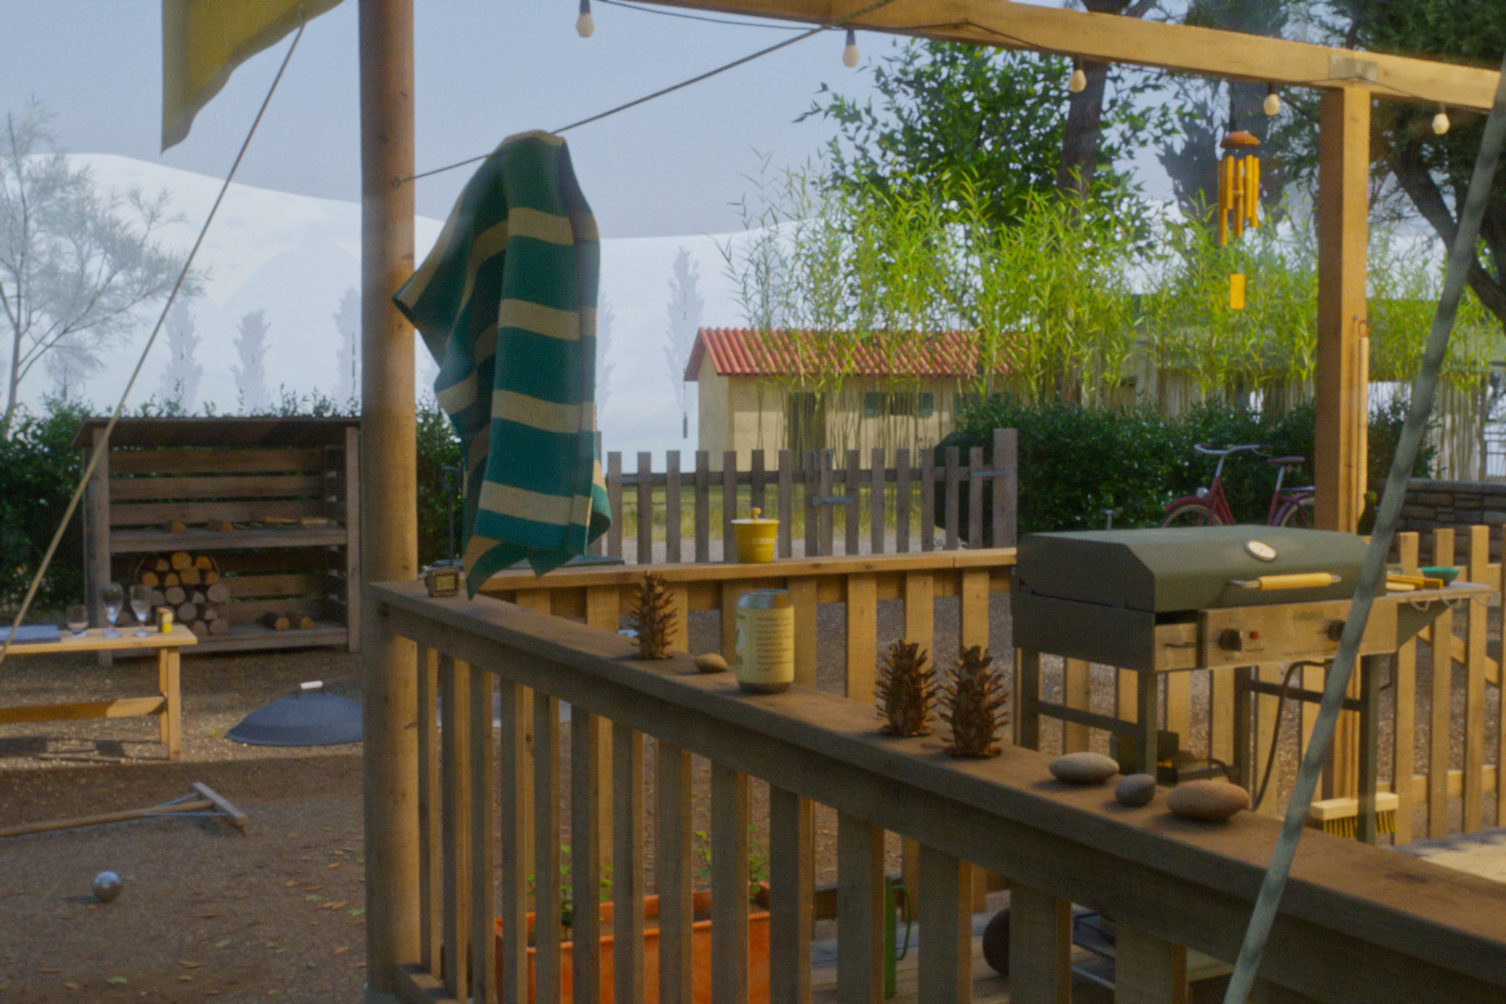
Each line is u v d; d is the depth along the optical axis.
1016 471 11.975
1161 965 1.412
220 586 8.658
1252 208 4.330
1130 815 1.355
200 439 8.901
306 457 9.285
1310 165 10.377
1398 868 1.192
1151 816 1.351
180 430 8.626
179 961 3.856
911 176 28.366
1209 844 1.262
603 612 3.516
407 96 3.269
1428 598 3.708
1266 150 33.419
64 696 7.494
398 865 3.318
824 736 1.736
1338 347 4.481
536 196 2.561
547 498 2.584
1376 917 1.107
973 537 11.761
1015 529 11.992
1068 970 1.544
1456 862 4.721
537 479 2.591
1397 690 4.643
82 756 6.095
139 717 6.991
